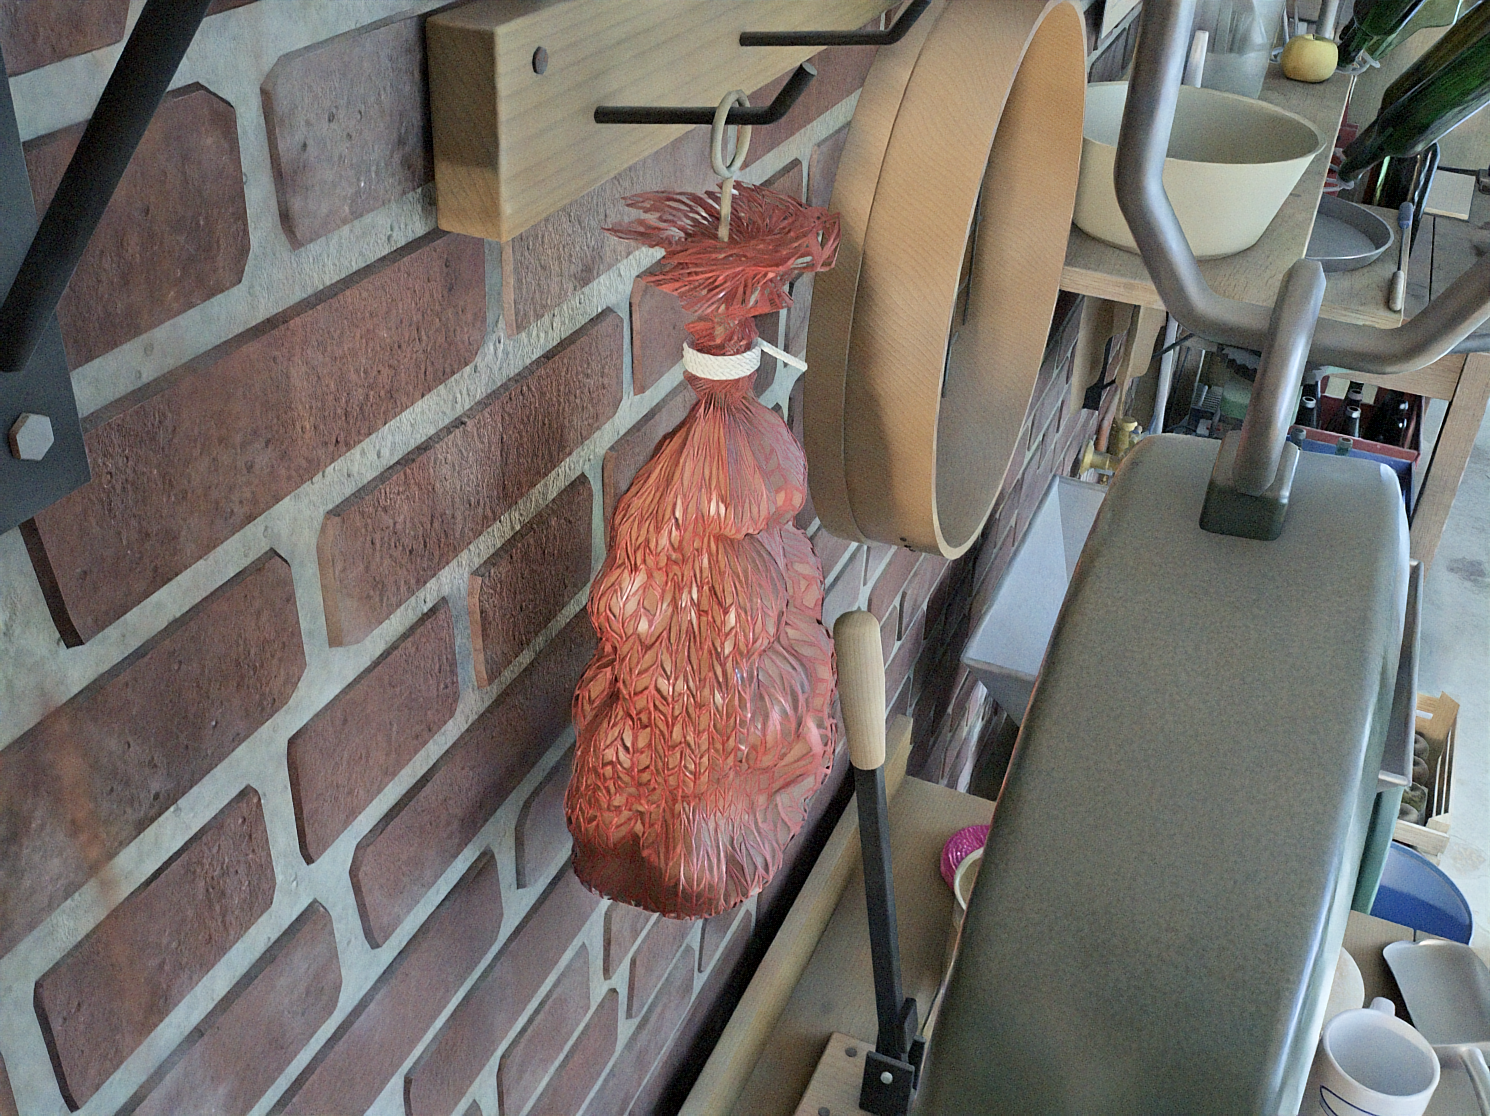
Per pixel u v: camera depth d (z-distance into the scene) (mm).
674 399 741
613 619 568
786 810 677
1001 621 1534
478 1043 714
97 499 385
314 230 444
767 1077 1134
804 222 552
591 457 676
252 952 515
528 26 470
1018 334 1085
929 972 1230
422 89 477
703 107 511
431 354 520
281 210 430
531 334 593
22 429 332
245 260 419
